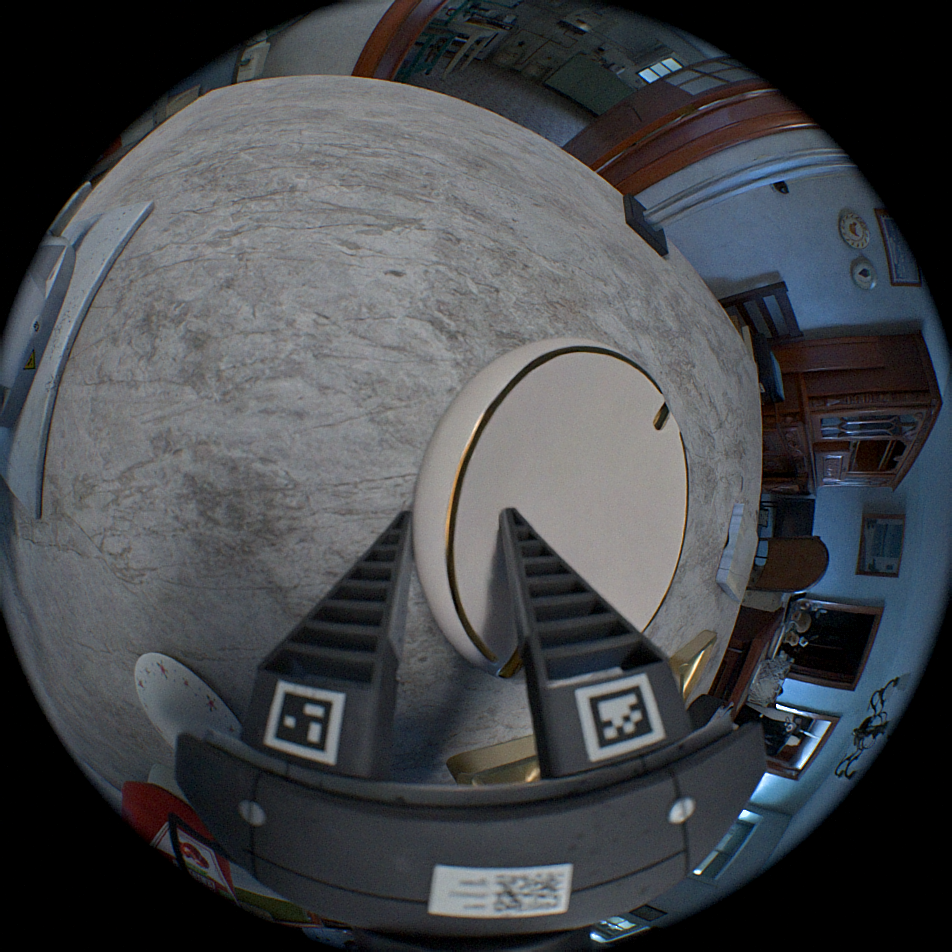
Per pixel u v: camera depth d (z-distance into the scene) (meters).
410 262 0.129
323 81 0.074
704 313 0.278
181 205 0.064
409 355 0.130
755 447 0.353
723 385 0.286
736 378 0.317
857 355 0.541
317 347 0.113
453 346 0.139
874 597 0.778
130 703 0.051
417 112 0.121
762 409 1.193
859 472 1.067
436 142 0.131
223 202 0.079
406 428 0.130
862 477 1.062
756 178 0.085
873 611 0.726
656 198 0.688
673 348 0.228
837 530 1.485
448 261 0.137
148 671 0.062
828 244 0.296
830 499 1.634
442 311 0.137
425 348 0.133
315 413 0.114
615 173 0.704
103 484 0.065
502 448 0.118
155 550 0.080
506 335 0.152
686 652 0.237
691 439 0.236
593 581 0.155
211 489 0.094
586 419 0.147
